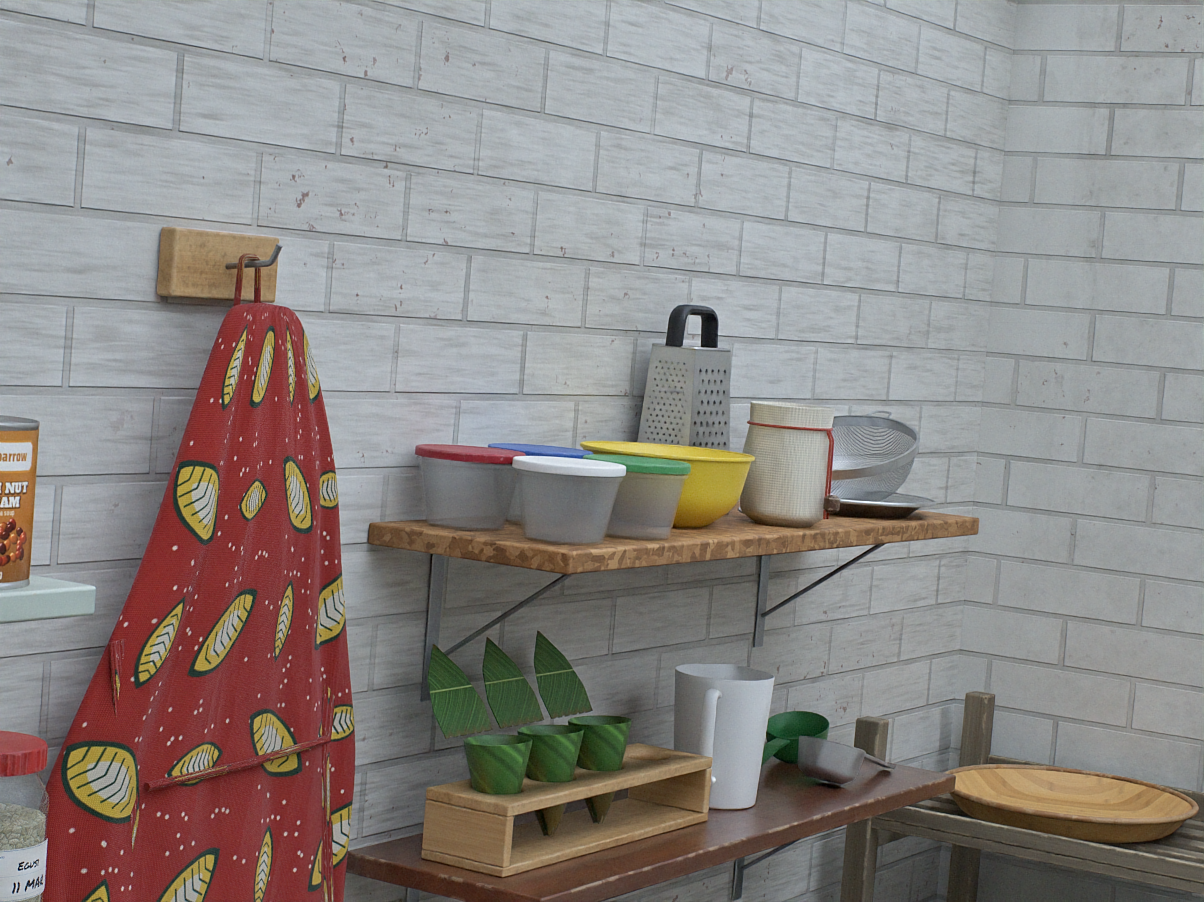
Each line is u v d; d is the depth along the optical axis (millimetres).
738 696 2737
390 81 2350
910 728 3530
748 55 2931
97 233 2038
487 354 2535
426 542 2352
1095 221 3527
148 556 2044
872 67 3212
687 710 2756
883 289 3307
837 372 3216
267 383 2122
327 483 2206
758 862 3170
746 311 2992
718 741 2742
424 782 2518
